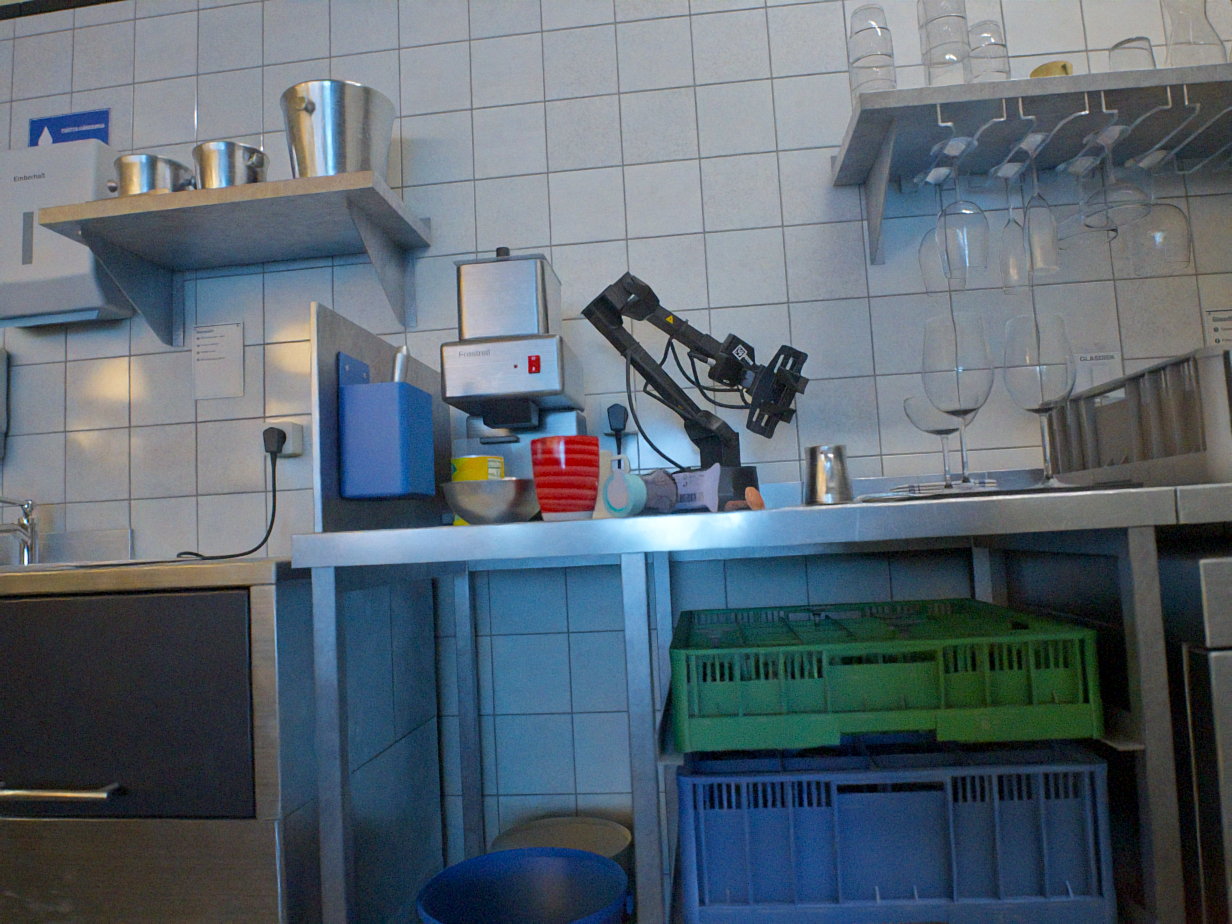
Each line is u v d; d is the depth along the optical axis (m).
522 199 1.667
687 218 1.629
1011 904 0.940
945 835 0.967
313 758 1.081
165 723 1.019
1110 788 1.125
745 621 1.560
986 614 1.310
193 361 1.712
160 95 1.772
